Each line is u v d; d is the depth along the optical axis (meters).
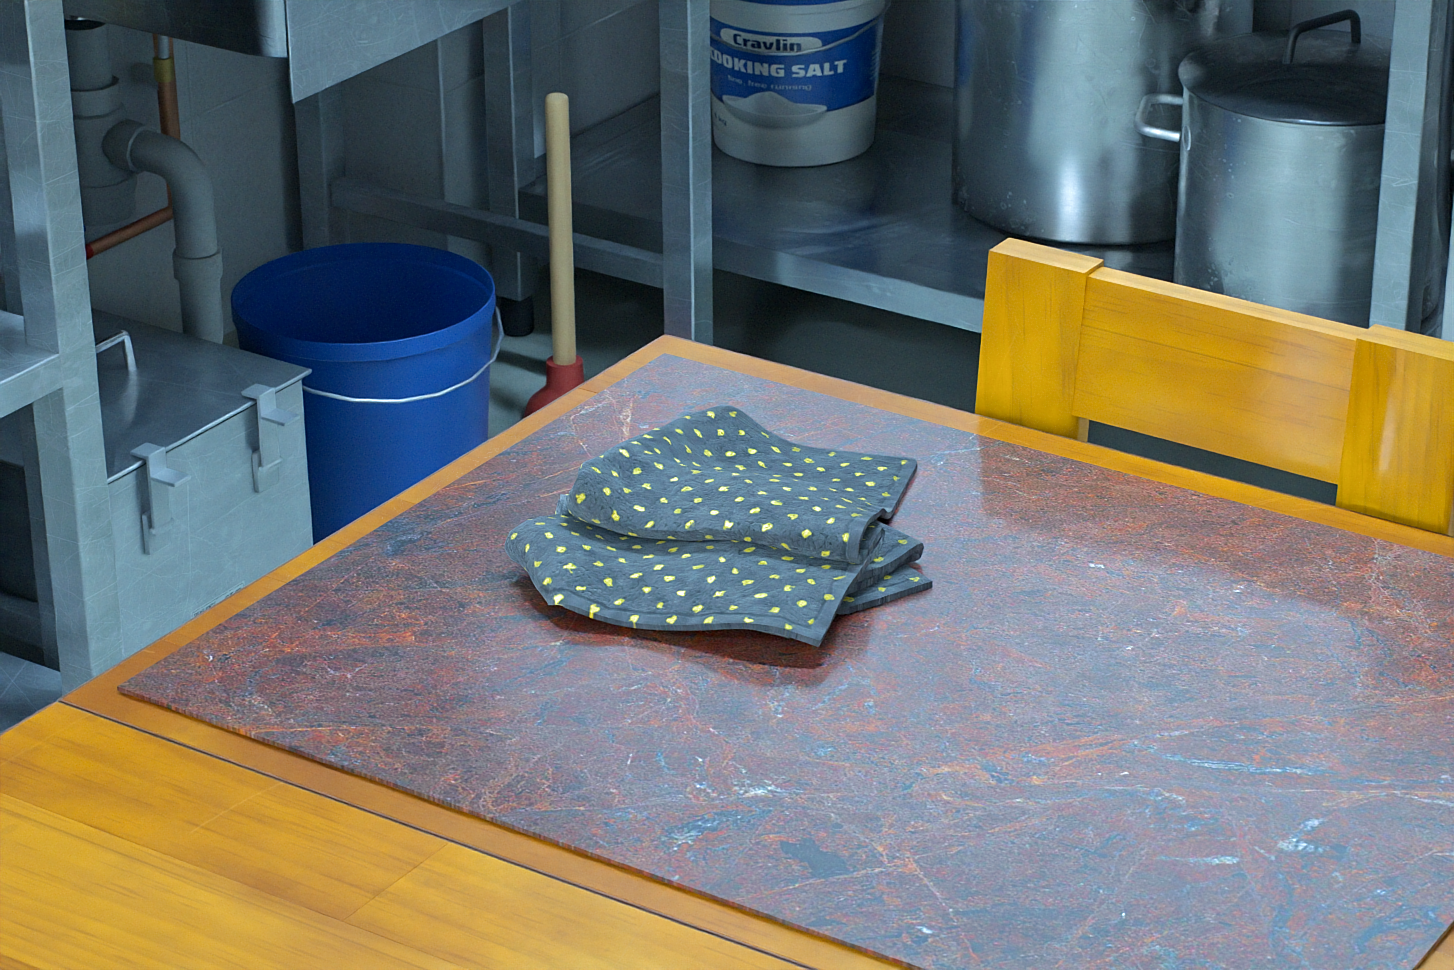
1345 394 1.960
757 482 1.895
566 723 1.742
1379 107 3.510
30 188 2.757
